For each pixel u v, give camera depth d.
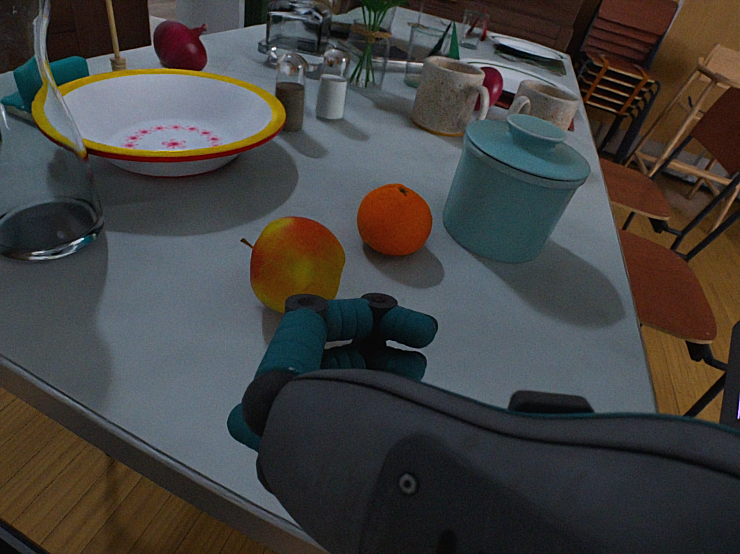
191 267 0.284
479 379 0.254
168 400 0.207
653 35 2.304
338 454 0.068
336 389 0.075
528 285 0.338
